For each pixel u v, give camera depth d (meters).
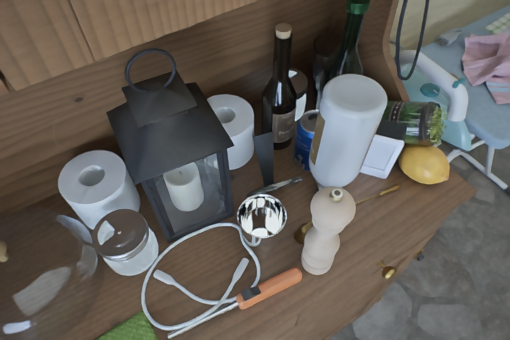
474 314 1.476
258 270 0.637
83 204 0.626
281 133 0.759
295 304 0.625
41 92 0.593
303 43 0.837
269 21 0.740
